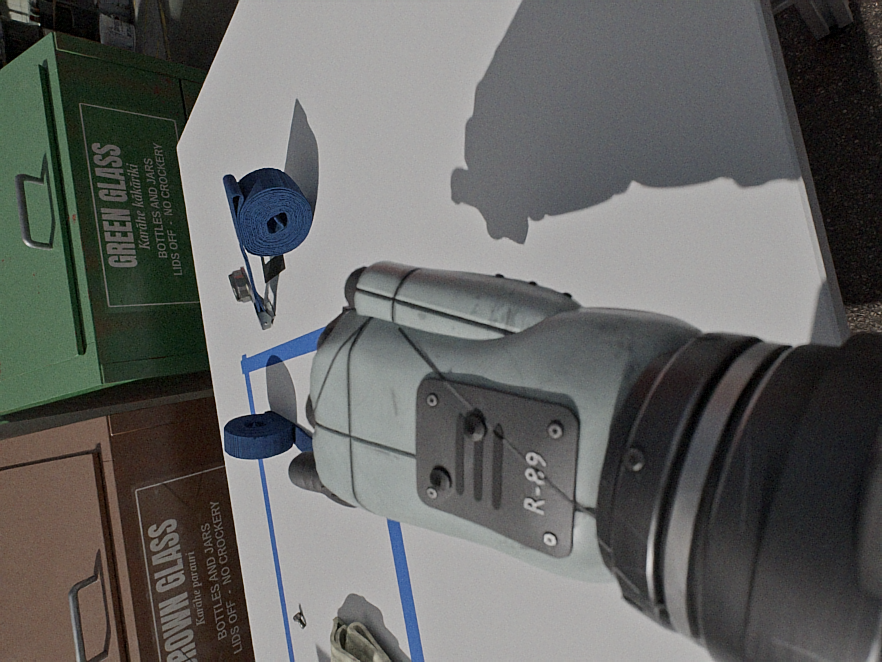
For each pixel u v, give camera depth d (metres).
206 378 1.212
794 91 0.767
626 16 0.199
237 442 0.481
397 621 0.393
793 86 0.767
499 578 0.293
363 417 0.123
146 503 0.878
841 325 0.162
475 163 0.274
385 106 0.334
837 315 0.160
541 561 0.102
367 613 0.432
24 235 0.878
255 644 0.724
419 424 0.112
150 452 0.899
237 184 0.380
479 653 0.315
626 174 0.206
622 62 0.202
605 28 0.207
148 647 0.838
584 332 0.098
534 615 0.274
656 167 0.196
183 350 0.971
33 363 0.939
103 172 0.942
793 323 0.166
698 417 0.074
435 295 0.116
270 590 0.642
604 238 0.217
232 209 0.384
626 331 0.094
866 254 0.720
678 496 0.070
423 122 0.305
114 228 0.935
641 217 0.203
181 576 0.891
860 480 0.053
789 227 0.164
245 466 0.672
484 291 0.112
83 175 0.919
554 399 0.093
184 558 0.900
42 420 1.789
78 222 0.899
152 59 1.046
